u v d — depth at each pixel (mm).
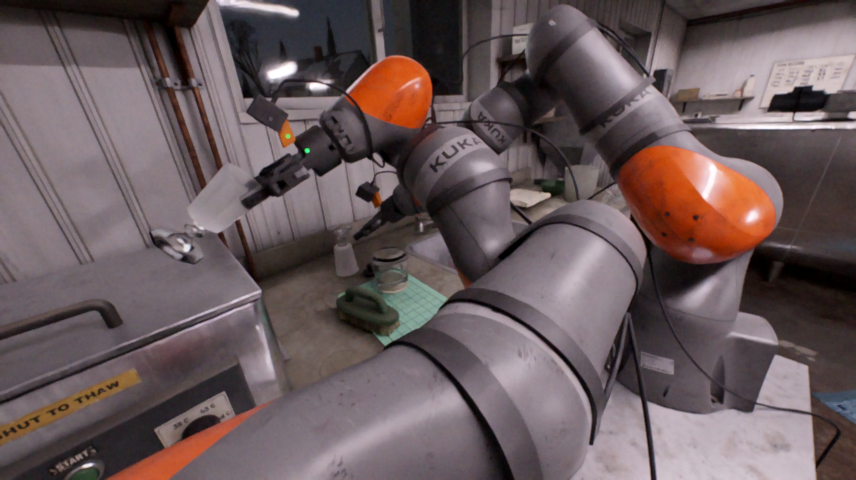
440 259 1266
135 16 644
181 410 381
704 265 547
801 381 599
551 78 596
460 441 143
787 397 570
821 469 1154
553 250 264
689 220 444
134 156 722
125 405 358
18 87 589
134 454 357
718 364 546
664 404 566
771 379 608
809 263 1975
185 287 447
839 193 1762
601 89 548
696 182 444
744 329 536
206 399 398
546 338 187
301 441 125
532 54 605
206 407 398
